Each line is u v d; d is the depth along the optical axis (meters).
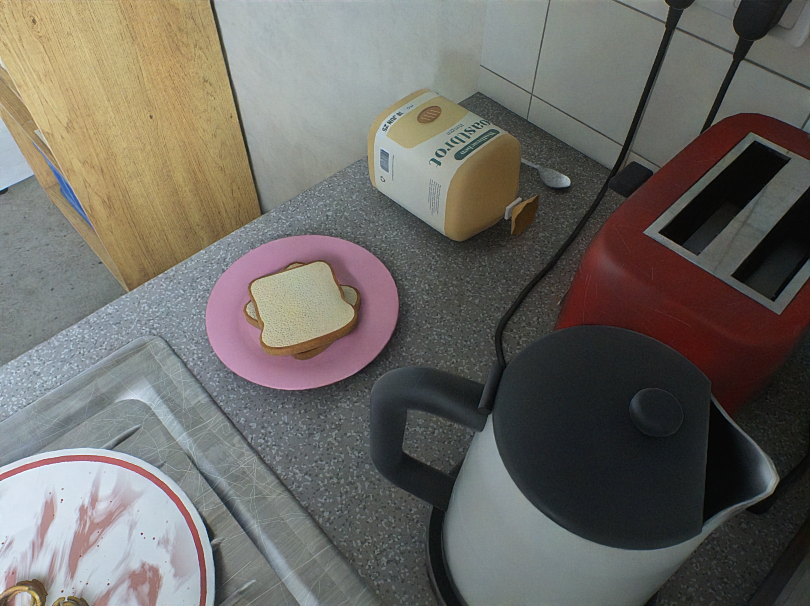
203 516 0.506
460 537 0.394
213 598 0.445
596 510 0.278
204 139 1.492
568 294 0.483
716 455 0.333
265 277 0.614
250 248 0.679
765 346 0.384
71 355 0.594
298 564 0.477
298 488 0.516
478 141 0.622
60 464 0.509
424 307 0.631
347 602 0.461
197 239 1.672
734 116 0.522
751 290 0.406
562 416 0.304
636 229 0.441
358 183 0.743
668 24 0.576
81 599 0.456
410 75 0.961
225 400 0.566
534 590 0.339
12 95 1.546
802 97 0.548
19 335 1.650
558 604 0.340
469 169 0.603
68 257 1.818
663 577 0.316
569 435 0.298
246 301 0.625
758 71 0.564
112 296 1.731
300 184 1.510
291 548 0.484
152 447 0.542
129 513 0.494
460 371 0.585
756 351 0.386
